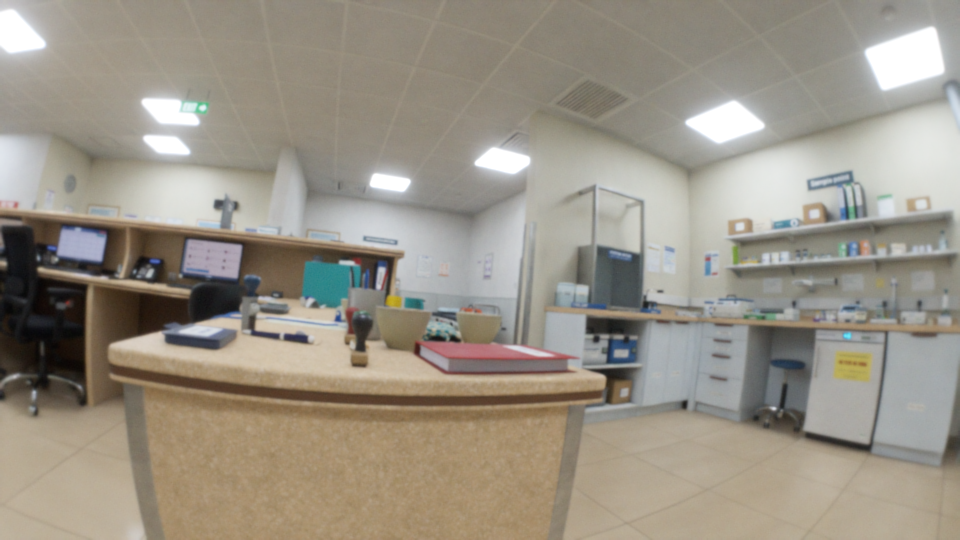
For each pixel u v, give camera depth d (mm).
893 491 890
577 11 1860
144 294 2018
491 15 2002
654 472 1725
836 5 1064
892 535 615
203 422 334
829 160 2250
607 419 2750
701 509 1268
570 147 3298
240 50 2257
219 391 329
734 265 3061
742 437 2149
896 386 1304
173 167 4734
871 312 1863
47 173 2961
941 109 1127
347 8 1934
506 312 5761
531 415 483
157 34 1815
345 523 386
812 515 986
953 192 1148
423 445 428
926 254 1311
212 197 5011
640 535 1135
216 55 2263
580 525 1244
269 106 3246
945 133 1139
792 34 1454
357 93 3076
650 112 2899
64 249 1595
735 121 2667
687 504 1333
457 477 442
